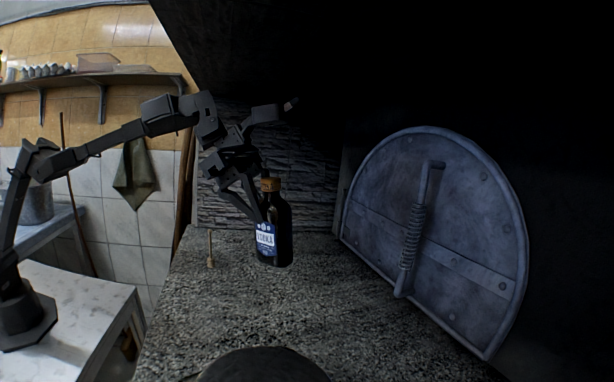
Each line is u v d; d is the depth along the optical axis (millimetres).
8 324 162
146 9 805
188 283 467
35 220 549
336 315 428
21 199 223
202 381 106
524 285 233
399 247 524
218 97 744
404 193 523
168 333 308
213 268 553
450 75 314
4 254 193
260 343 334
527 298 226
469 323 310
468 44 204
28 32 547
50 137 751
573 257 170
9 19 446
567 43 111
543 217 226
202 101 323
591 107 146
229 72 468
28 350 168
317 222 909
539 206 234
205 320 365
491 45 186
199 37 283
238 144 333
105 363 789
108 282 467
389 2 172
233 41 303
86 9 675
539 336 186
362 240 690
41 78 543
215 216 817
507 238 277
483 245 318
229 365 125
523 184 263
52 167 215
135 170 913
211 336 329
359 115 764
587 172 161
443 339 339
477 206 339
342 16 215
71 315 308
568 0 67
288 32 269
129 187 957
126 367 830
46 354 188
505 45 173
